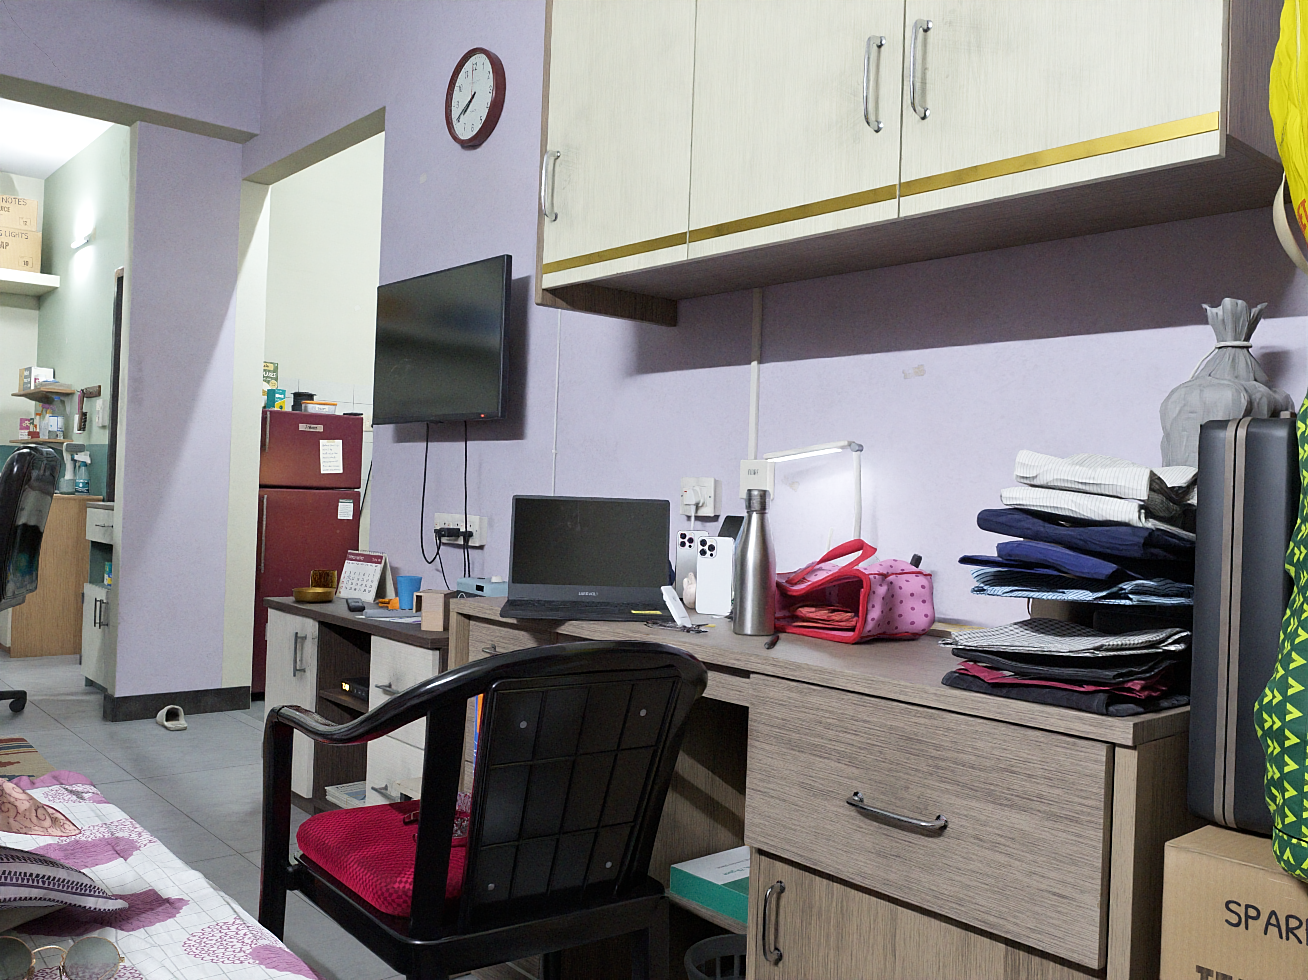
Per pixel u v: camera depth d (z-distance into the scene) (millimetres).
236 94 4528
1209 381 1447
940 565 2028
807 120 1790
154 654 4536
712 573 2103
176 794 3457
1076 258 1846
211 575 4681
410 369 3286
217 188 4671
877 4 1690
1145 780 1199
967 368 1998
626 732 1459
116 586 4472
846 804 1459
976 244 1922
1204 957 1126
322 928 2461
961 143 1569
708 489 2449
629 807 1505
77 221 6800
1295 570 1093
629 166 2130
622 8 2163
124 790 3478
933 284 2059
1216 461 1211
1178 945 1146
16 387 7428
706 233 1958
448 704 1324
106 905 1180
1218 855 1121
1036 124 1481
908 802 1386
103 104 4278
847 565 1799
